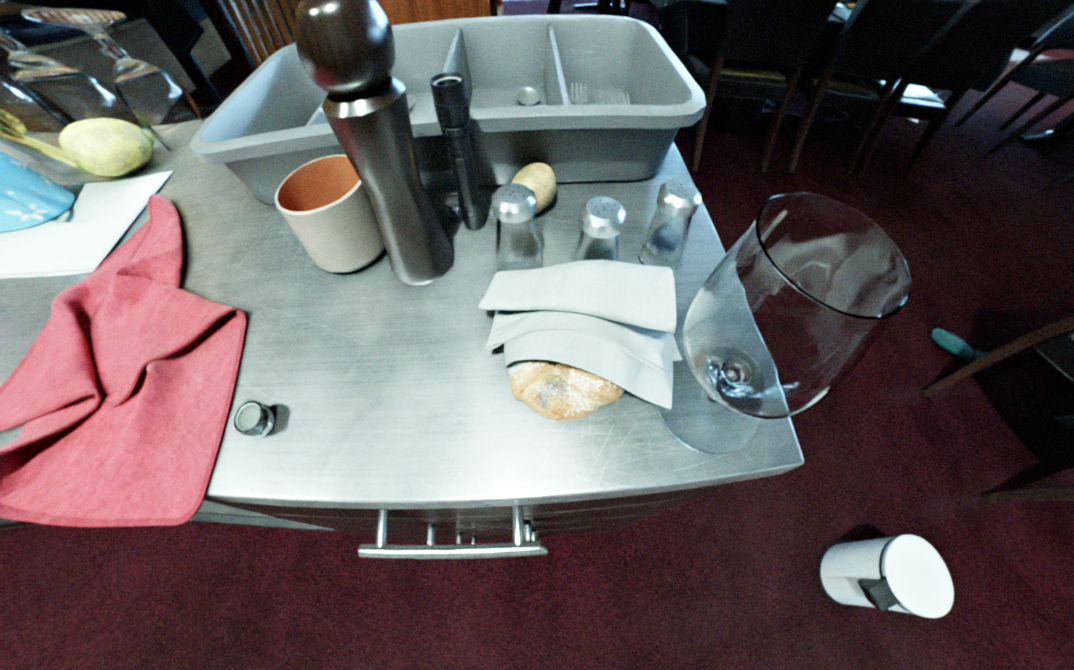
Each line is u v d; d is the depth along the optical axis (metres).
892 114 1.701
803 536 0.979
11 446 0.223
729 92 1.625
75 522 0.210
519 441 0.262
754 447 0.260
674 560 0.959
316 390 0.278
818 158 2.065
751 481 1.076
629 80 0.522
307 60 0.176
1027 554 0.916
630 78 0.518
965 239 1.735
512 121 0.322
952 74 1.493
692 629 0.858
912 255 1.638
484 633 0.853
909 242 1.691
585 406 0.261
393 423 0.266
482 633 0.853
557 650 0.835
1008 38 1.360
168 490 0.224
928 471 1.062
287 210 0.276
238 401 0.269
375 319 0.316
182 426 0.252
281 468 0.243
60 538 0.905
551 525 0.590
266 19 1.213
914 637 0.810
